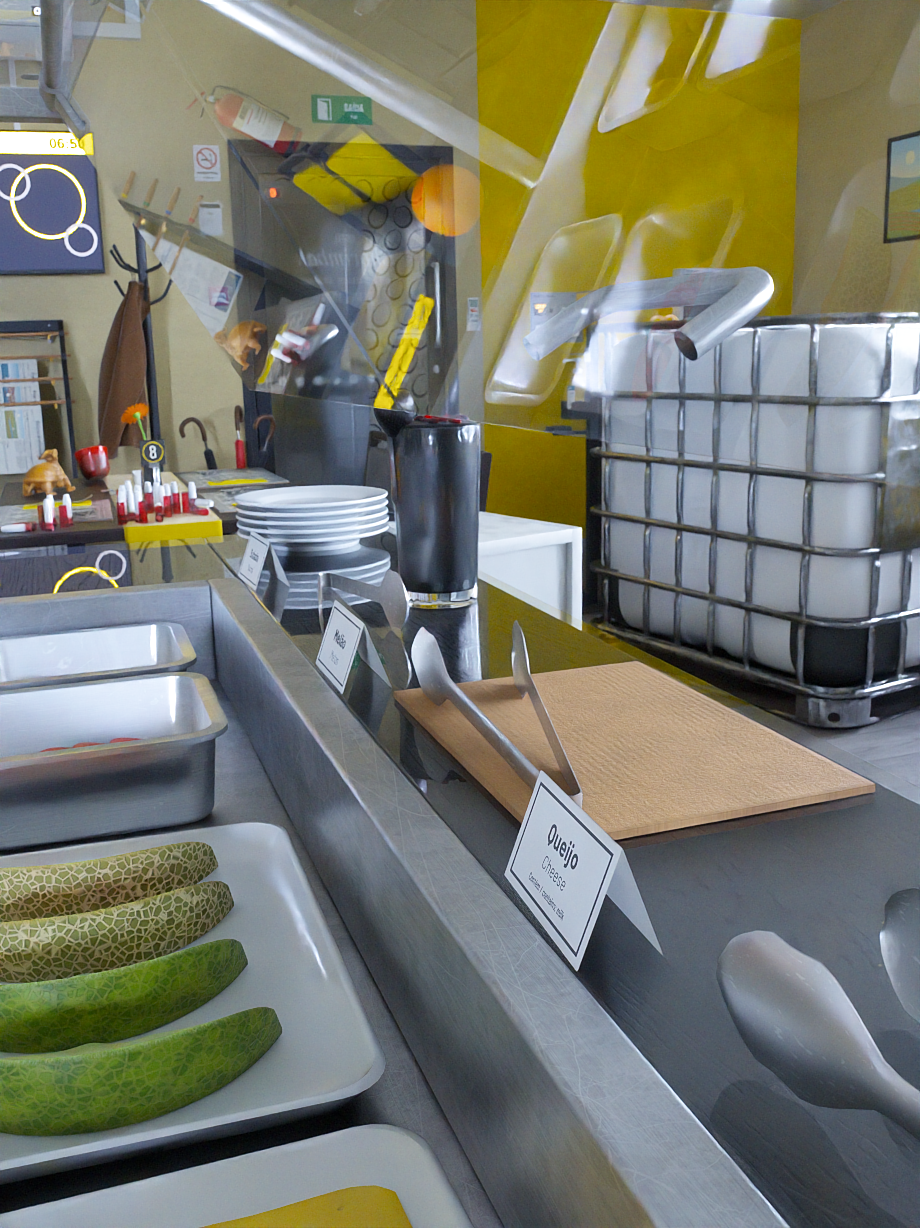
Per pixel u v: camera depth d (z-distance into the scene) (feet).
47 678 2.773
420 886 1.465
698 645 12.760
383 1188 1.298
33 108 2.987
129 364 15.995
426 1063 1.523
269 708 2.537
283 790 2.466
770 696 11.887
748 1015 1.061
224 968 1.724
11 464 16.167
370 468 11.897
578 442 20.158
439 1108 1.482
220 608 3.235
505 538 6.932
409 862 1.527
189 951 1.659
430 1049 1.495
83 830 2.320
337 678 2.367
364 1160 1.332
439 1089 1.472
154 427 16.768
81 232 16.475
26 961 1.746
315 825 2.136
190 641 3.434
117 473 17.639
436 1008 1.445
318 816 2.097
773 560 11.070
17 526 7.949
